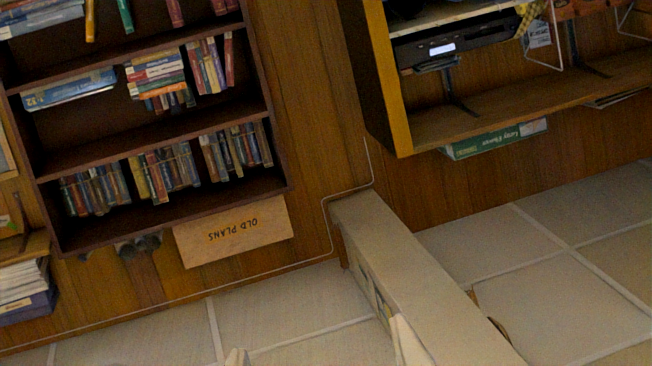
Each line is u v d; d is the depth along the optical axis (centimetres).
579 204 308.8
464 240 304.2
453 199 320.0
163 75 253.6
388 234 268.6
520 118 272.3
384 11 273.9
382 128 276.0
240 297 303.3
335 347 256.4
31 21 241.3
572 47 309.6
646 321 226.6
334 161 305.3
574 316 238.9
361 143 305.6
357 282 289.5
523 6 265.0
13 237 284.6
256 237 276.7
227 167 280.0
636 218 286.6
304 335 266.4
